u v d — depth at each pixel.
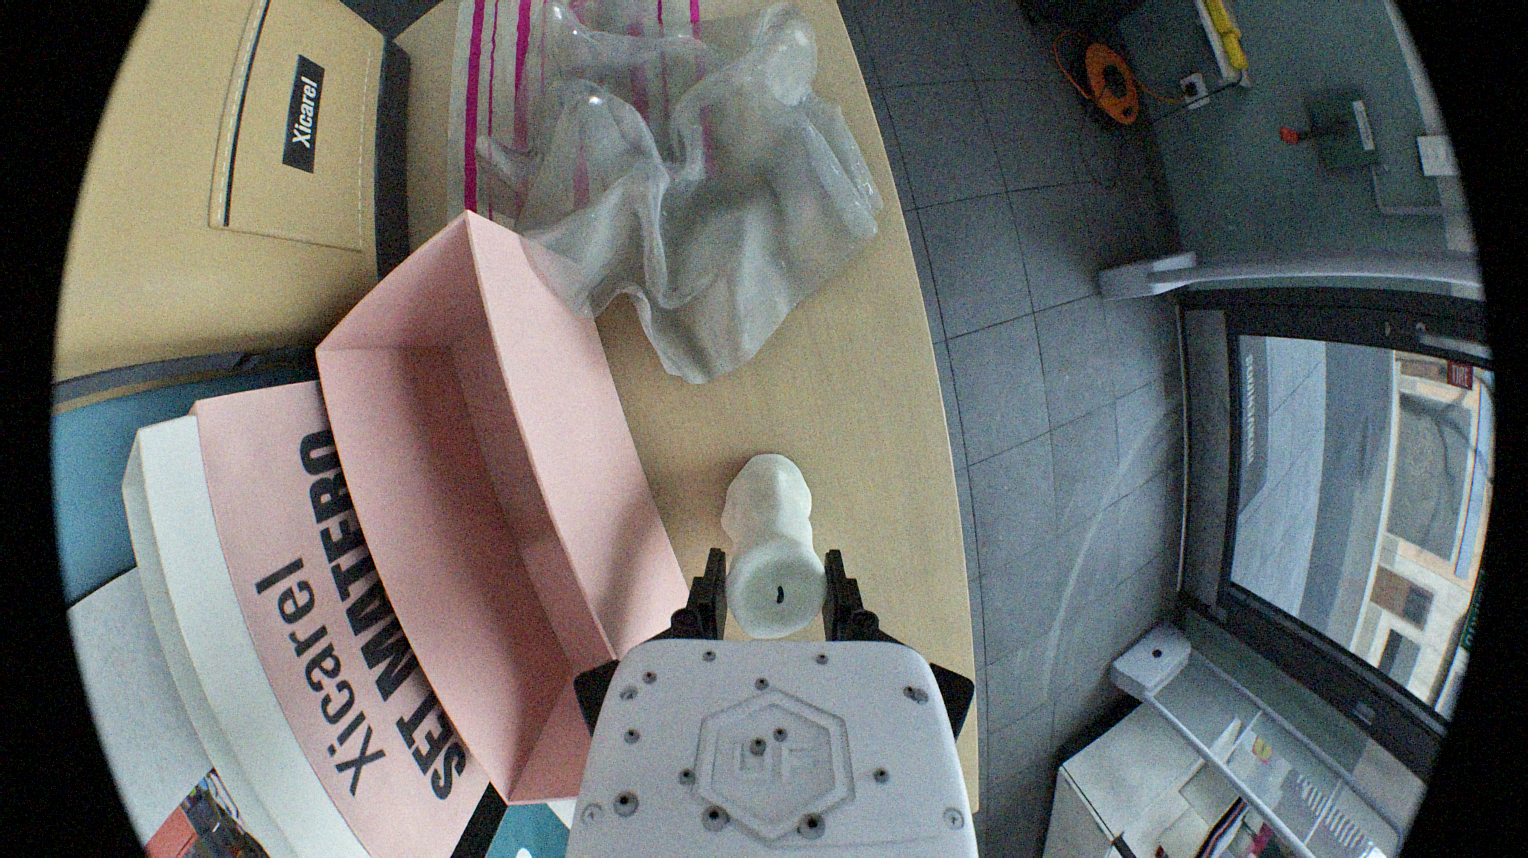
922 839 0.069
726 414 0.283
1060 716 1.265
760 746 0.091
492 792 0.225
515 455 0.274
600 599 0.168
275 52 0.077
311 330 0.161
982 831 1.333
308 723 0.093
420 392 0.217
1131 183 1.011
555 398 0.183
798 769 0.088
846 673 0.114
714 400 0.281
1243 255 0.675
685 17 0.242
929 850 0.067
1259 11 0.319
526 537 0.282
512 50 0.233
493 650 0.219
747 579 0.180
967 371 1.058
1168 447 1.146
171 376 0.065
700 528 0.292
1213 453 1.017
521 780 0.190
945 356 1.049
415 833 0.128
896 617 0.312
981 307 1.038
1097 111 0.962
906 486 0.298
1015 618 1.175
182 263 0.051
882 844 0.069
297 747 0.083
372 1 0.732
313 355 0.189
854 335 0.281
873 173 0.267
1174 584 1.239
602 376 0.256
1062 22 0.857
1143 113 0.936
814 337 0.280
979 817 1.314
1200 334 0.995
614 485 0.225
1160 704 0.987
